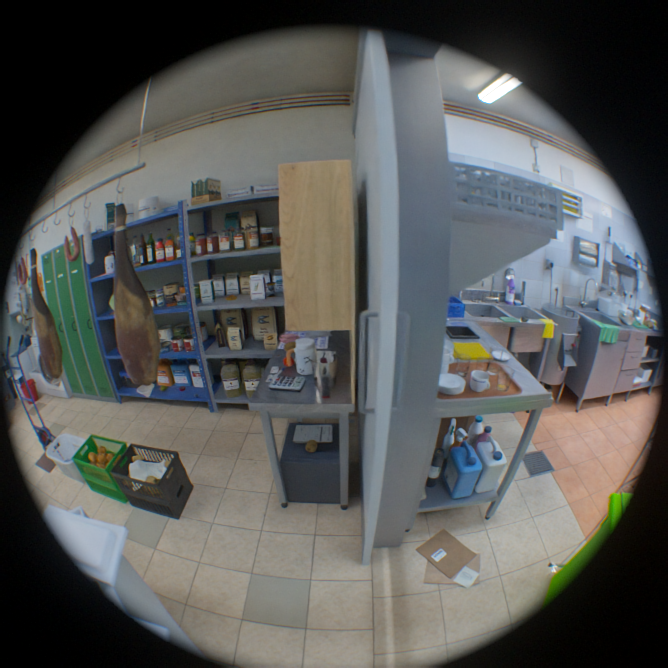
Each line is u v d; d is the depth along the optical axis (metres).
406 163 0.653
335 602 1.033
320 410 1.270
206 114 1.824
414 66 0.503
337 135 1.949
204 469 1.881
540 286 2.359
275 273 2.314
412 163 0.652
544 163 1.828
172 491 1.436
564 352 2.016
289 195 0.925
